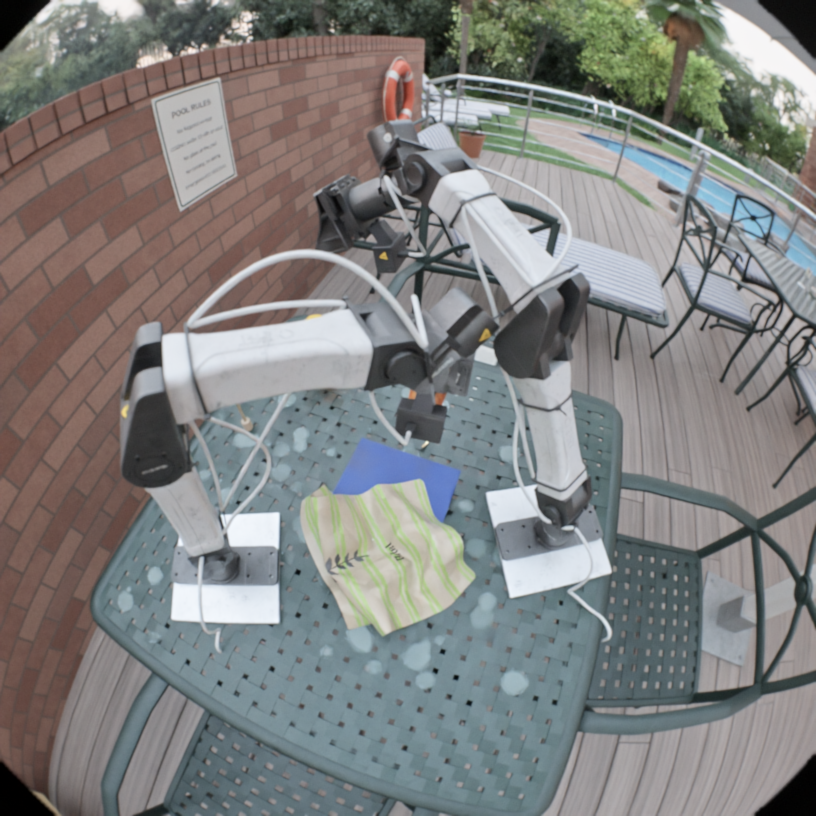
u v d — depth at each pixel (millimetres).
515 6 5683
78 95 543
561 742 430
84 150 661
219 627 538
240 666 502
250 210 1481
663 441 1652
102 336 963
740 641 1015
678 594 831
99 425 1026
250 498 512
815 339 2374
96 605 525
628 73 7142
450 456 762
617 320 2215
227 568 550
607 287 1788
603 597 580
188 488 368
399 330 366
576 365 1947
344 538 601
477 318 402
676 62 5411
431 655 532
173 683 466
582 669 505
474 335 410
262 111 1278
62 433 880
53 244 695
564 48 9149
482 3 5869
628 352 2033
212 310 1464
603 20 5987
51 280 727
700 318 2320
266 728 443
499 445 779
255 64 1099
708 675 967
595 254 1995
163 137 898
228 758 842
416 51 2470
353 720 463
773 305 1410
